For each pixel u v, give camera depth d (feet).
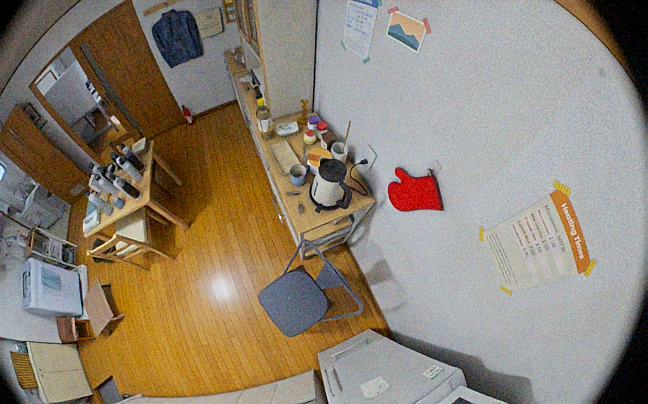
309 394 2.767
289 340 4.579
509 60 0.600
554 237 0.654
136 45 3.871
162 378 3.594
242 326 4.696
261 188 6.546
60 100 3.947
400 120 1.984
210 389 3.701
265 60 2.730
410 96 1.677
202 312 4.779
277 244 5.753
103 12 1.862
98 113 9.868
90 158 6.058
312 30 2.486
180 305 4.802
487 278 1.401
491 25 0.552
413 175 2.155
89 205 3.650
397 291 3.543
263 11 1.934
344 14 1.790
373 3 1.317
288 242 5.785
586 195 0.359
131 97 5.480
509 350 1.013
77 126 6.711
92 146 7.988
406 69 1.533
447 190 1.716
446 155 1.575
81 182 5.770
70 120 5.296
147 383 3.363
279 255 5.614
